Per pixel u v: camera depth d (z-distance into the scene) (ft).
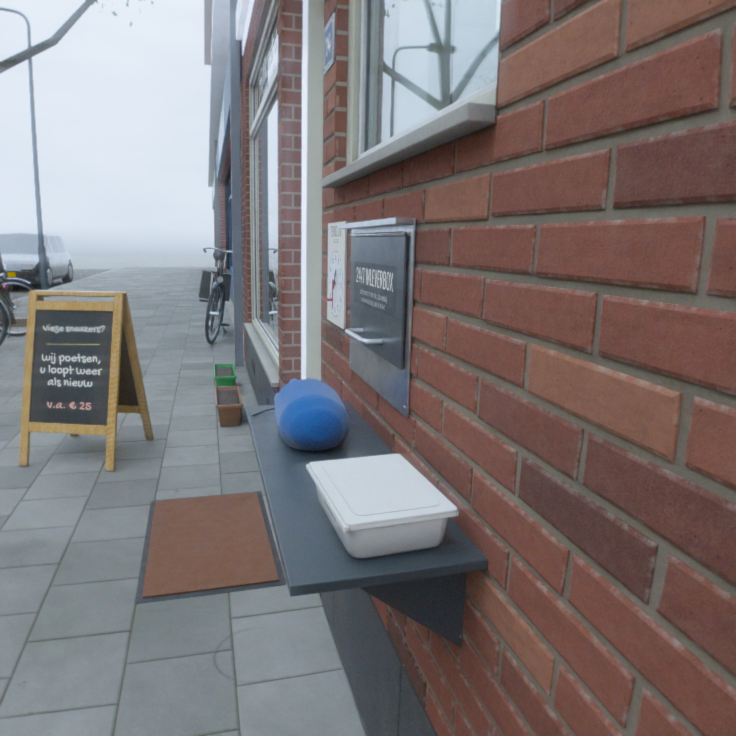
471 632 2.533
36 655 5.164
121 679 4.942
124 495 8.625
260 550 7.133
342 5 4.617
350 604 4.868
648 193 1.424
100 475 9.328
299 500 2.852
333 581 2.174
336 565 2.277
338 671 5.145
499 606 2.270
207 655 5.294
